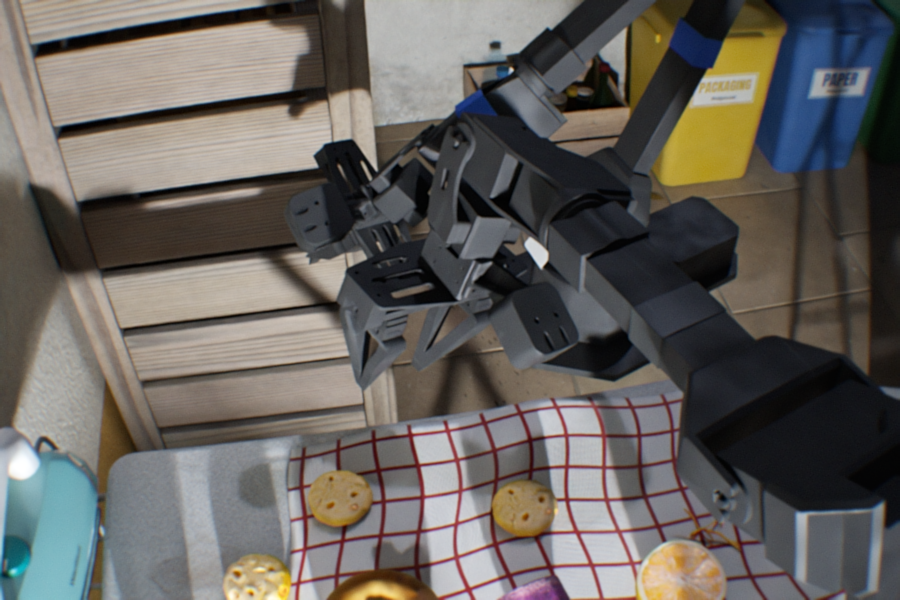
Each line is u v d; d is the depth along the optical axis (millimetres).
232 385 1473
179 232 1250
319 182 1233
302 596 726
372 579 703
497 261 613
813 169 2598
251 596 710
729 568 726
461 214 593
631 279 466
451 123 754
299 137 1180
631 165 845
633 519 773
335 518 770
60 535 725
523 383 2031
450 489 808
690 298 451
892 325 2105
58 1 989
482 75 2709
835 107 2435
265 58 1095
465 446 844
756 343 415
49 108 1083
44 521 720
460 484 812
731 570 725
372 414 1572
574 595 719
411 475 821
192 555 758
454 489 808
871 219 2425
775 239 2371
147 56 1063
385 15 2586
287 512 794
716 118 2403
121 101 1097
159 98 1105
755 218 2440
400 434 857
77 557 738
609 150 871
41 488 743
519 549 757
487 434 853
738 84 2330
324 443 851
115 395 1446
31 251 1137
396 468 827
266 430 1563
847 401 380
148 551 760
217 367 1440
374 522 783
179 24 1365
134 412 1480
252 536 774
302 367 1479
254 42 1078
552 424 859
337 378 1500
